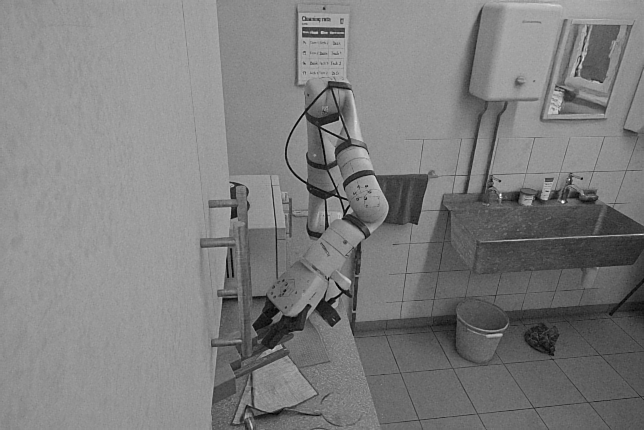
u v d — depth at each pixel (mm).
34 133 120
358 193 865
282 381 1138
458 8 1943
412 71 2038
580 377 2399
